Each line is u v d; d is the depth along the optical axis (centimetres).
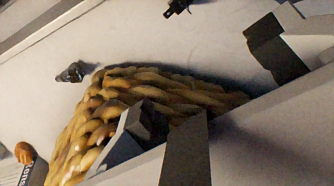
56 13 25.4
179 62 23.6
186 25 21.4
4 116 40.0
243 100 20.9
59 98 32.7
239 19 19.6
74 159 19.9
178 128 6.1
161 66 24.6
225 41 20.9
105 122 21.4
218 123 5.1
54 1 64.2
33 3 66.8
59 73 30.2
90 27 25.0
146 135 10.3
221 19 20.1
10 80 34.3
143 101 11.1
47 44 28.3
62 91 31.8
